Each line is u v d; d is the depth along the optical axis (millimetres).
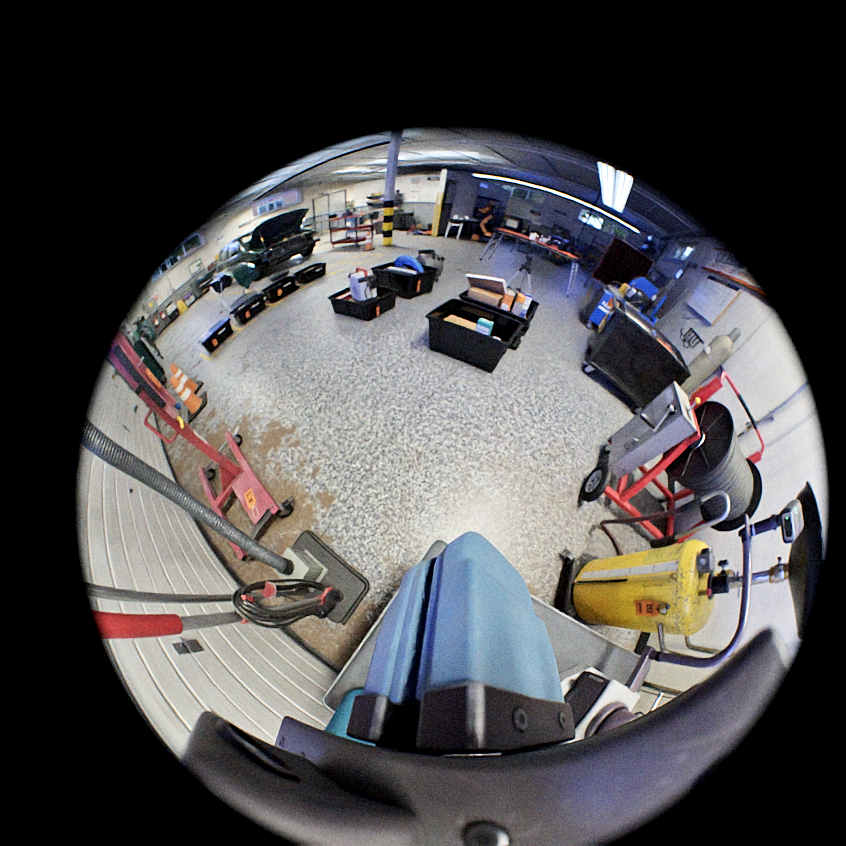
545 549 1140
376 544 1036
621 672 497
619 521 957
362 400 1258
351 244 2719
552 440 1356
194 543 697
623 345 1190
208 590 563
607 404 1599
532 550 1129
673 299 1618
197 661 254
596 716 294
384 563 1016
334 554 953
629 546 1223
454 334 1249
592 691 360
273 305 1602
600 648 520
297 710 416
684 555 449
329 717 480
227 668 345
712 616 579
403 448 1196
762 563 355
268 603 855
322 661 809
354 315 1501
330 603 641
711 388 525
